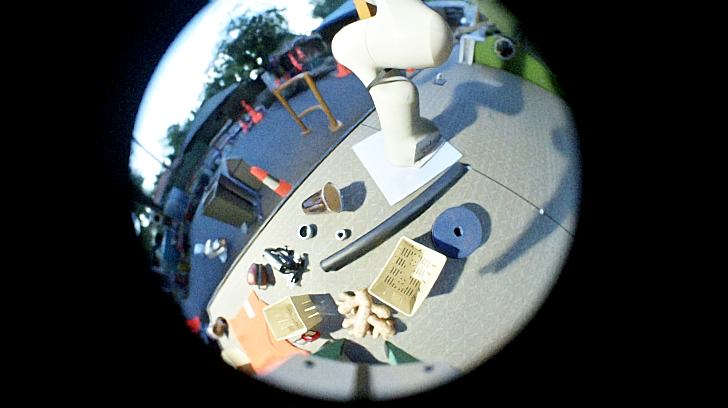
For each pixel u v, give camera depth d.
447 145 0.411
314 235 0.414
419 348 0.157
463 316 0.169
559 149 0.199
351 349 0.196
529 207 0.215
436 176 0.383
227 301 0.342
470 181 0.335
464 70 0.646
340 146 0.588
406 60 0.168
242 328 0.247
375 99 0.288
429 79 0.678
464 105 0.487
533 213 0.201
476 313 0.159
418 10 0.101
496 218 0.256
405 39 0.135
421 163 0.401
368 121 0.618
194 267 1.911
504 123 0.370
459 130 0.433
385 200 0.401
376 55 0.188
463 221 0.254
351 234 0.380
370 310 0.237
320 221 0.434
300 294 0.319
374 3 0.145
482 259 0.225
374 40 0.163
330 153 0.584
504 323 0.102
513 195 0.257
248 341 0.213
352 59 0.223
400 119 0.298
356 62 0.226
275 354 0.184
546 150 0.237
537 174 0.234
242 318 0.279
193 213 3.473
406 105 0.267
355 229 0.384
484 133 0.387
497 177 0.303
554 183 0.184
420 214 0.346
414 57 0.156
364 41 0.174
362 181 0.461
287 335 0.202
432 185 0.340
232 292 0.366
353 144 0.568
